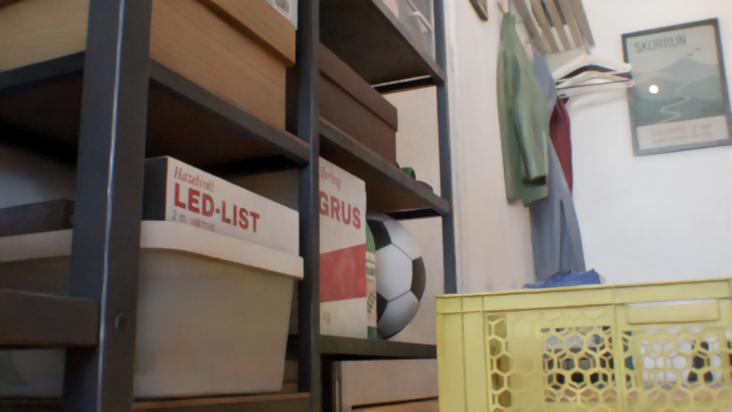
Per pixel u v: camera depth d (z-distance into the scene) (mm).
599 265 3930
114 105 335
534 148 2933
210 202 618
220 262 703
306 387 755
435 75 1296
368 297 992
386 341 950
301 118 821
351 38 1184
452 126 2320
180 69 622
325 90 923
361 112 1024
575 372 3609
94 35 349
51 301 291
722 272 3684
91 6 353
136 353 664
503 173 2929
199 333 865
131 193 338
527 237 3248
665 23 4036
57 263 694
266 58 760
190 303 879
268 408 674
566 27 4257
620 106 4047
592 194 4016
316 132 821
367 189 1156
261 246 662
